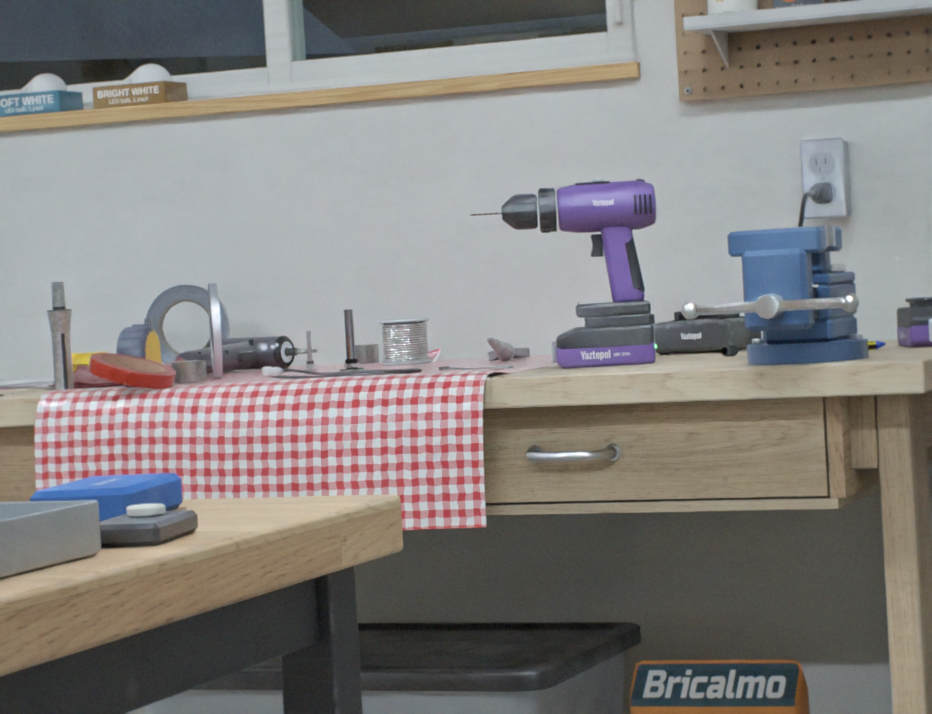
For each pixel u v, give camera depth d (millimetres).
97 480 1641
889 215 3456
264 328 3812
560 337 3097
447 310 3701
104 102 3880
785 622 3541
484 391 2971
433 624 3556
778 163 3509
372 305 3745
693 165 3553
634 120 3581
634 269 3108
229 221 3823
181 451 3092
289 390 3056
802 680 3136
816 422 2899
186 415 3094
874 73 3428
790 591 3536
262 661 1571
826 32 3449
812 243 2786
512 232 3658
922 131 3434
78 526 1384
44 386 3371
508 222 3120
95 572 1326
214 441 3075
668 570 3599
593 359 3095
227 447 3069
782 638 3544
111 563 1362
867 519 3490
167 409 3106
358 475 3009
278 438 3045
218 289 3836
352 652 1669
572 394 2931
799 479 2910
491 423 3045
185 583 1409
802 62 3463
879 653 3494
